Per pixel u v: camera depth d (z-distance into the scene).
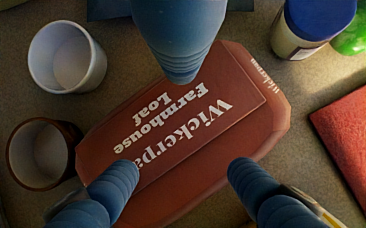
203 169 0.197
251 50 0.302
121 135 0.205
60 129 0.287
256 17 0.303
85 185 0.217
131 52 0.325
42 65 0.317
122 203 0.085
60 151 0.329
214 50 0.197
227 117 0.191
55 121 0.293
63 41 0.332
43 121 0.309
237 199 0.298
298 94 0.292
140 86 0.322
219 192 0.302
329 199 0.283
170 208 0.199
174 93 0.200
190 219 0.306
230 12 0.308
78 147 0.211
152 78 0.320
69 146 0.285
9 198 0.345
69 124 0.321
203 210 0.304
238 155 0.193
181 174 0.199
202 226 0.303
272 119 0.190
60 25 0.299
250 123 0.192
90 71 0.286
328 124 0.277
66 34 0.321
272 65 0.298
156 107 0.202
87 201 0.070
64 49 0.333
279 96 0.195
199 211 0.305
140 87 0.322
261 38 0.301
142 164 0.200
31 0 0.351
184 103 0.198
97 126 0.214
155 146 0.199
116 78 0.327
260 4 0.303
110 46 0.330
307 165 0.288
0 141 0.351
